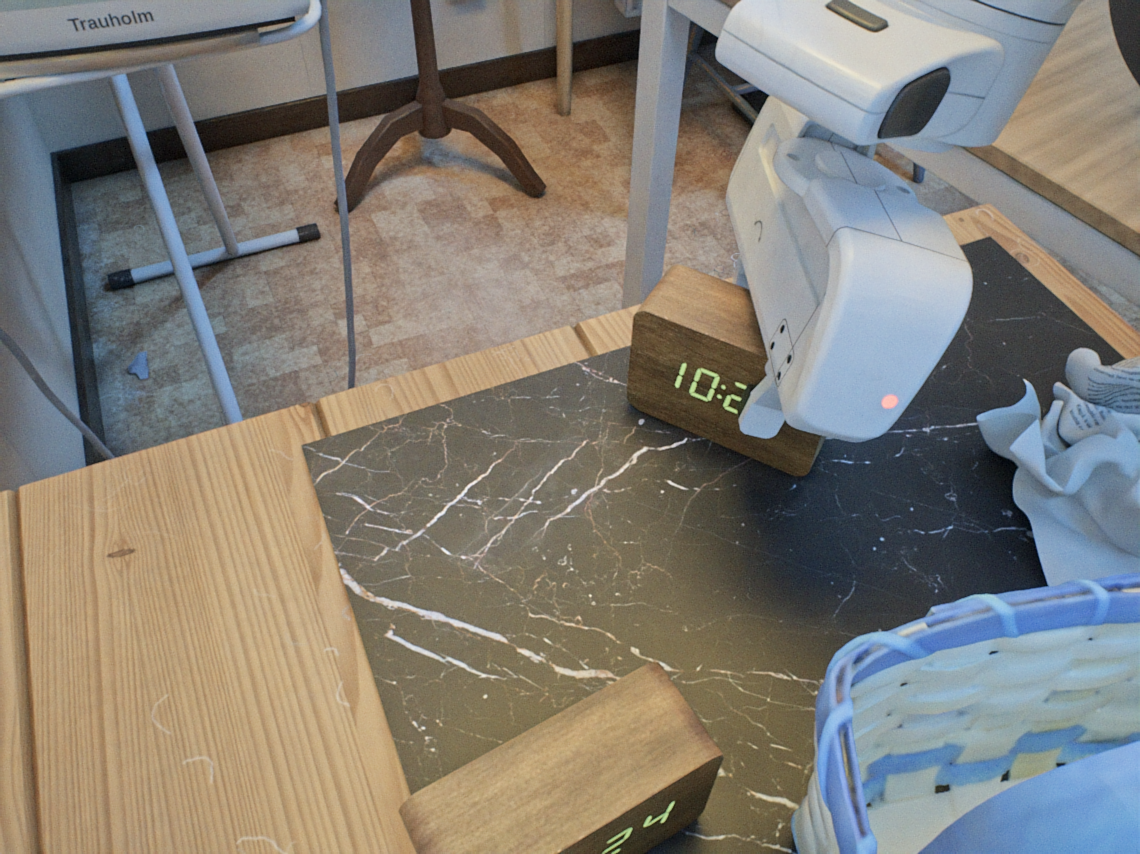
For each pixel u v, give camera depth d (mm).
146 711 382
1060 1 305
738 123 2027
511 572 424
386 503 448
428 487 454
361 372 1542
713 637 404
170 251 1206
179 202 1830
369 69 1962
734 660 397
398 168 1908
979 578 424
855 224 322
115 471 460
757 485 457
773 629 407
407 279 1690
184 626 407
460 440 473
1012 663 301
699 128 2013
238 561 428
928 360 325
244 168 1904
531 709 383
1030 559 431
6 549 431
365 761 370
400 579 421
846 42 293
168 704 384
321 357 1563
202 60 1810
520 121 2023
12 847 347
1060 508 447
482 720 379
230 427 479
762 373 422
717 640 403
